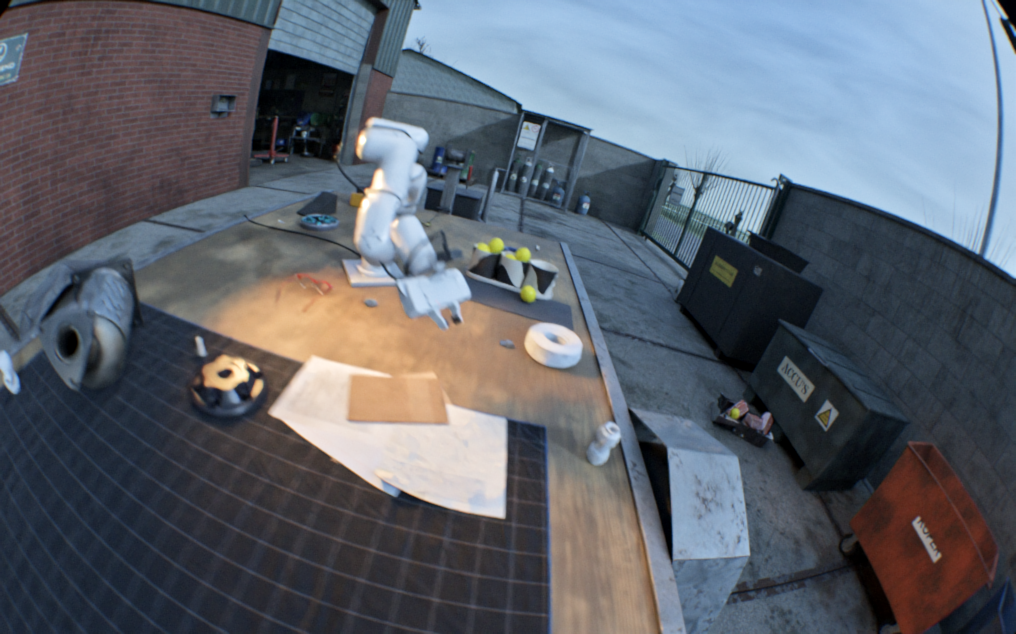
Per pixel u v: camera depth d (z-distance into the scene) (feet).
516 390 2.942
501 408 2.701
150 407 1.590
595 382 3.345
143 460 1.289
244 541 1.253
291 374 2.357
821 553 3.576
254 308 2.900
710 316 9.843
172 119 7.355
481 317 3.898
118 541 0.843
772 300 7.798
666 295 13.291
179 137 8.082
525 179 24.859
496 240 4.678
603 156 26.238
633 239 23.516
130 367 1.743
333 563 1.354
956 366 3.447
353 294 3.619
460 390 2.762
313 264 4.000
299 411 2.092
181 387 1.845
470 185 25.349
